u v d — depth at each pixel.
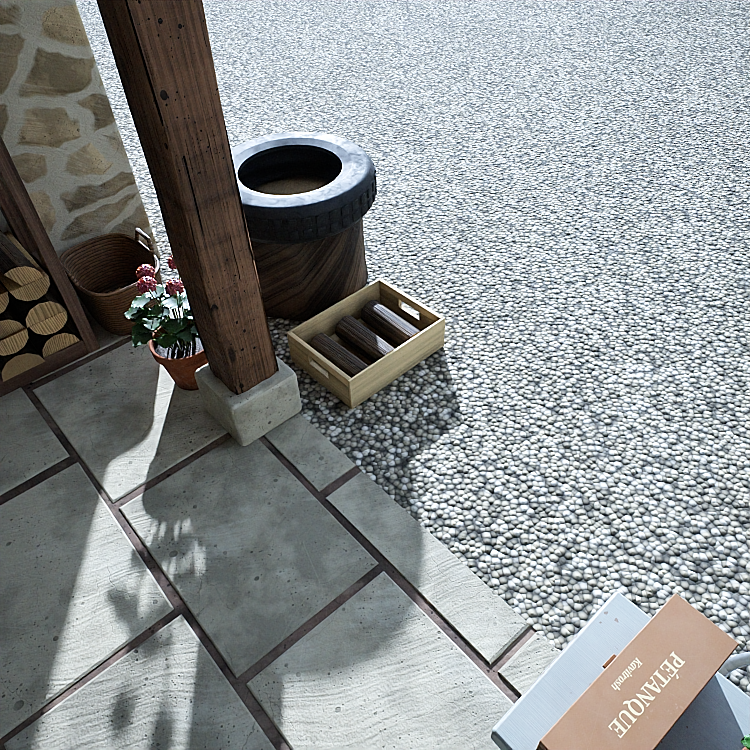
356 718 1.306
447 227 2.585
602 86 3.515
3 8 1.774
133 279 2.357
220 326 1.569
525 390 1.933
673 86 3.474
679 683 0.816
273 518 1.646
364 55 3.991
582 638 0.956
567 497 1.660
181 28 1.139
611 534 1.580
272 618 1.459
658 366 1.985
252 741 1.284
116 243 2.271
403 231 2.576
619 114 3.260
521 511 1.635
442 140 3.134
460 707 1.314
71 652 1.423
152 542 1.609
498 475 1.716
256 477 1.740
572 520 1.612
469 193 2.768
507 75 3.679
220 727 1.304
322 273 2.090
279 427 1.861
